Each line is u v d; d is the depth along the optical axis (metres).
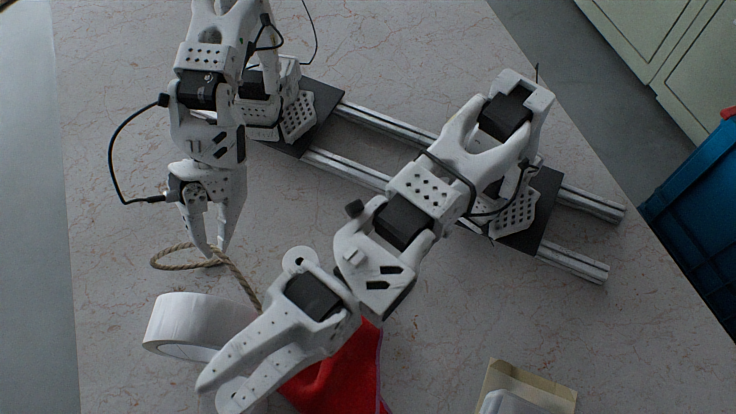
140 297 0.598
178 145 0.445
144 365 0.559
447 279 0.614
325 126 0.731
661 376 0.560
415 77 0.782
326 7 0.861
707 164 0.830
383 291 0.313
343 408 0.526
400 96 0.762
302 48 0.811
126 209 0.657
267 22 0.520
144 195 0.668
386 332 0.580
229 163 0.447
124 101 0.749
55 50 0.800
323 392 0.516
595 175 0.694
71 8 0.849
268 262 0.622
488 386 0.544
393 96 0.762
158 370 0.556
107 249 0.628
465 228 0.625
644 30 1.666
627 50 1.763
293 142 0.683
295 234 0.642
